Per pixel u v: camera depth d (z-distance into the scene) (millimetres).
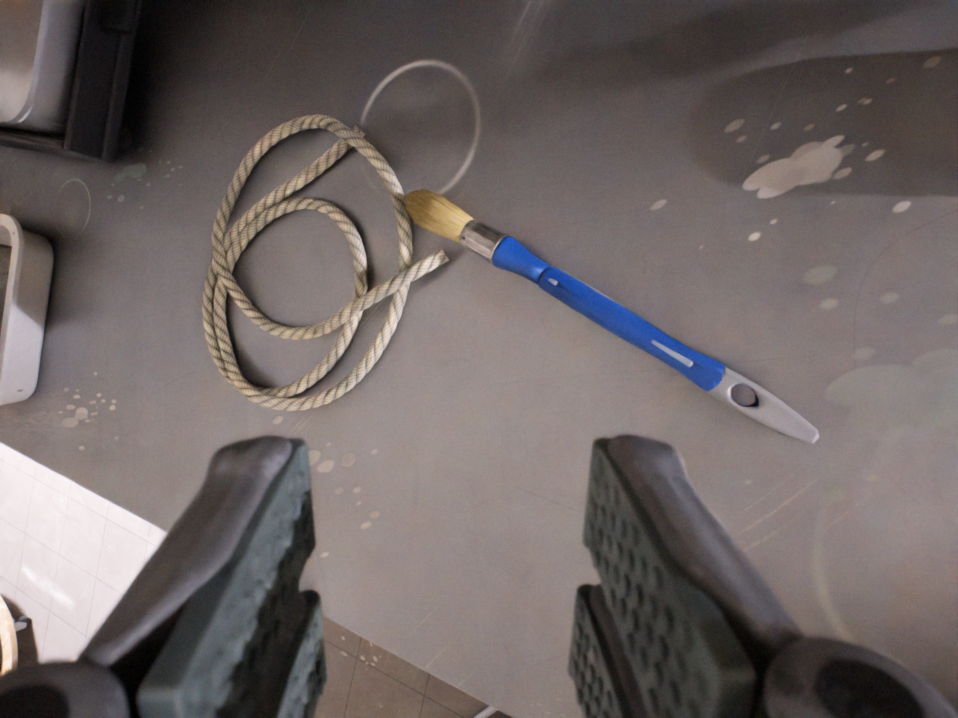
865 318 296
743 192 320
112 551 1884
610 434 348
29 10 441
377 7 421
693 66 331
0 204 613
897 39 292
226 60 481
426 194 378
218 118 484
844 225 300
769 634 61
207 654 58
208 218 487
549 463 363
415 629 400
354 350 425
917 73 288
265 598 73
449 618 390
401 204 400
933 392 284
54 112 470
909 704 51
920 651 284
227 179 479
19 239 530
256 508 77
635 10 345
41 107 461
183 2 503
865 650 58
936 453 283
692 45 332
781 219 312
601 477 94
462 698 1364
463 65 391
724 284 323
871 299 295
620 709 85
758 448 315
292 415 448
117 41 486
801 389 307
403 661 1431
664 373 335
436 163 399
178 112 504
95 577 1917
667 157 336
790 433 303
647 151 341
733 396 320
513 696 370
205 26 492
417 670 1415
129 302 527
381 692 1456
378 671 1461
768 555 312
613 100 350
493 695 376
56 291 571
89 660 55
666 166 337
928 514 284
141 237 521
